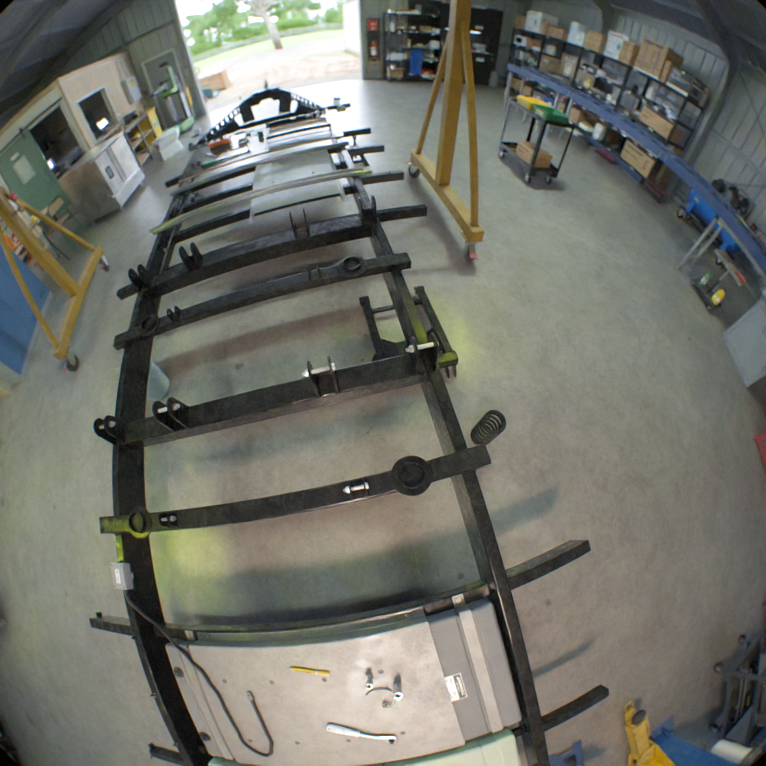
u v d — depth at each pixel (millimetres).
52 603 1046
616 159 3496
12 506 1322
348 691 718
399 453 1666
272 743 569
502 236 2413
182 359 1930
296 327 2015
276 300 2118
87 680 813
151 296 1541
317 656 781
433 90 1709
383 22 3788
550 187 2873
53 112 2469
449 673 752
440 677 741
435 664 767
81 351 1999
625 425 1693
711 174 2351
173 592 1280
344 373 1221
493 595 908
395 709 682
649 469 1555
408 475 996
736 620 882
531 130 2759
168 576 1320
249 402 1171
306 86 5147
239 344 1969
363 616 936
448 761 549
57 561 1219
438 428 1259
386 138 3318
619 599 1222
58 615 1014
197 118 4788
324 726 639
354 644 807
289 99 2990
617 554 1350
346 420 1747
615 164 3505
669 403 1746
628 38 1803
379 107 4010
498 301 2099
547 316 2051
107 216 3036
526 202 2682
